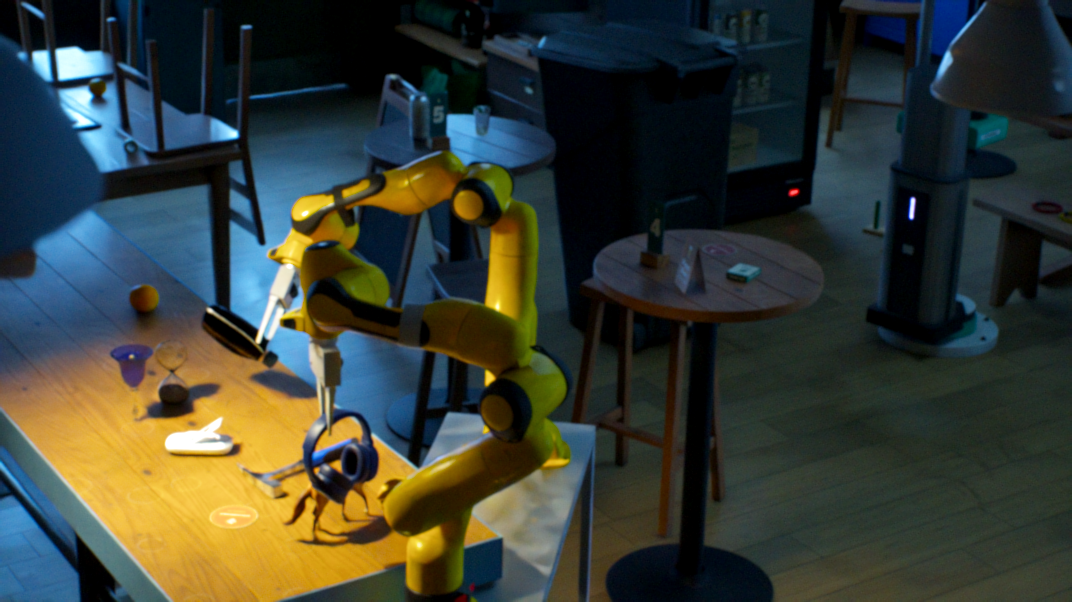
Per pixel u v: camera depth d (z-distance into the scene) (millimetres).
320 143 10071
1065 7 10571
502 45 9831
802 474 6640
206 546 3940
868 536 6237
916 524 6322
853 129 10562
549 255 8593
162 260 8411
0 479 5902
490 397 3422
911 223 7444
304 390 4660
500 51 9765
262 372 4753
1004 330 7907
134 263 5430
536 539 4223
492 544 3997
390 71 11084
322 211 4419
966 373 7486
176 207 9069
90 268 5386
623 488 6508
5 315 5051
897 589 5926
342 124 10402
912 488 6562
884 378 7421
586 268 7651
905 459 6769
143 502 4106
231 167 9656
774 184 9074
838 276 8440
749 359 7560
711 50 7330
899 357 7617
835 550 6145
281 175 9557
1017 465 6747
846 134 10470
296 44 10881
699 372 5596
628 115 7191
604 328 7658
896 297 7584
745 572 5962
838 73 10113
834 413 7111
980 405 7211
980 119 7476
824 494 6504
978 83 3407
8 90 901
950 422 7064
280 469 4229
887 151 10196
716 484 6411
